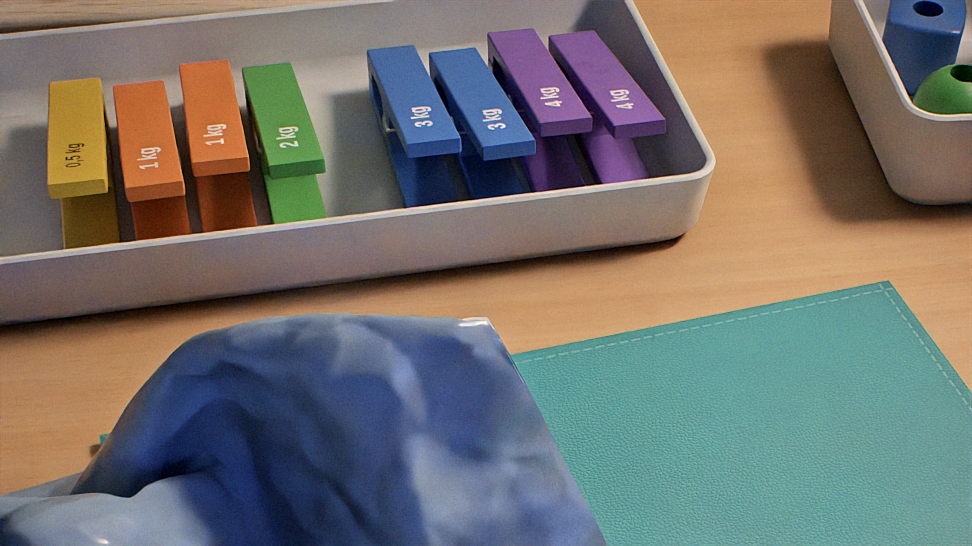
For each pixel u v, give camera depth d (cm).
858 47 56.5
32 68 56.5
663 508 44.6
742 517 44.5
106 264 48.3
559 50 56.8
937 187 53.7
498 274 52.0
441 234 50.3
